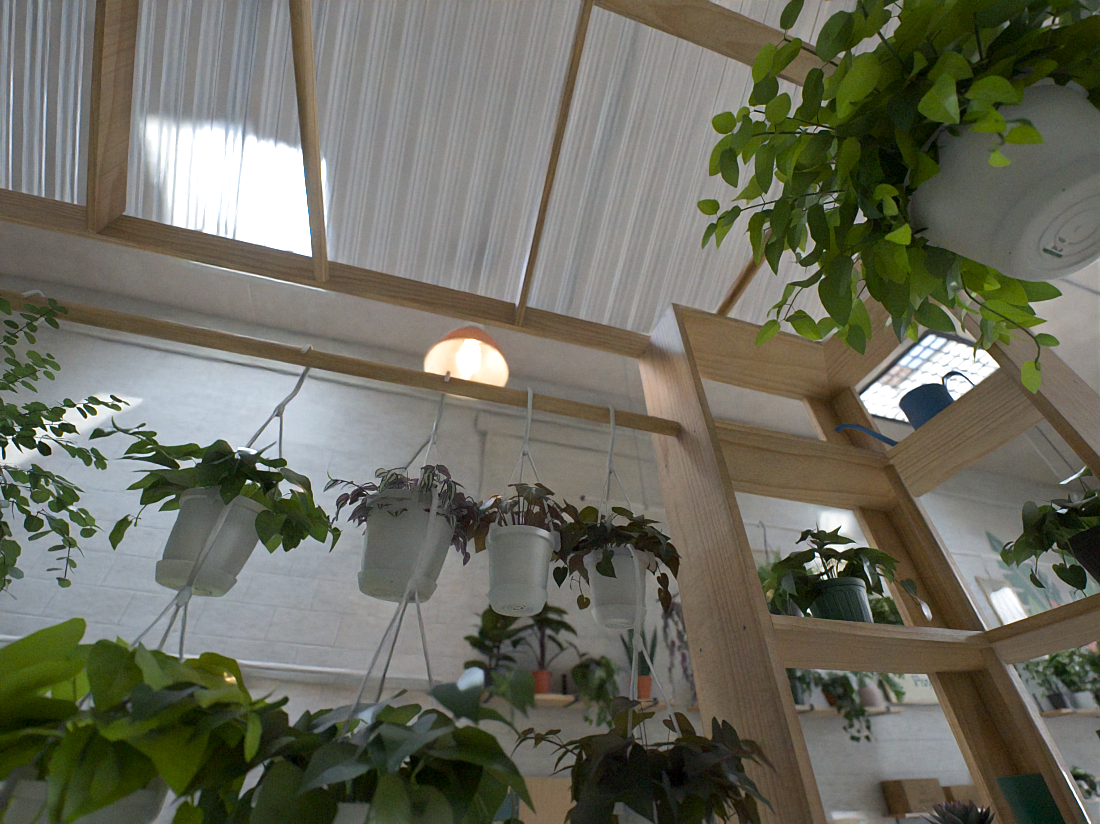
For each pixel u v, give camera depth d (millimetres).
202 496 565
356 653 2841
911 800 2974
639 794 429
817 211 651
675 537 849
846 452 887
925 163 495
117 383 3521
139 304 4059
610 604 652
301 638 2807
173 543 539
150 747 343
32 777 350
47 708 348
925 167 497
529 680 345
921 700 3651
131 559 2806
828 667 769
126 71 914
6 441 587
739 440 858
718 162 592
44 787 338
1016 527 5580
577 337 1155
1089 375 4762
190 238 999
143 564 2809
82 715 347
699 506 791
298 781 346
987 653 688
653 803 456
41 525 587
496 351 3029
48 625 2478
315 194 880
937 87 433
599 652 3257
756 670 587
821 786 3069
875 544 985
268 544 693
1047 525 703
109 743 344
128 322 715
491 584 622
